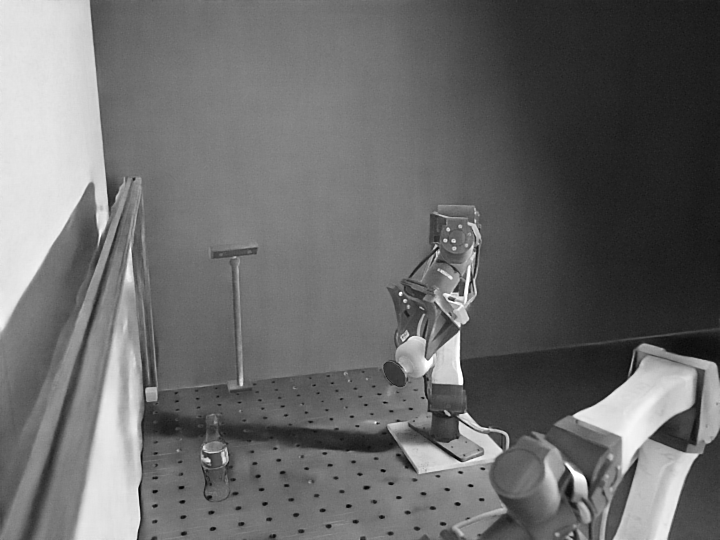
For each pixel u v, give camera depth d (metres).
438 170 3.578
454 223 1.136
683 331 4.346
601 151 3.840
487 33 3.471
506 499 0.645
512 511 0.659
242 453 1.496
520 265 3.869
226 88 3.164
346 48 3.281
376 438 1.562
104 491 0.808
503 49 3.518
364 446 1.527
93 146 1.761
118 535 0.944
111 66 3.000
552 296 3.985
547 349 4.175
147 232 3.220
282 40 3.185
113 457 0.930
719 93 3.978
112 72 3.007
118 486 0.955
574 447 0.719
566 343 4.099
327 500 1.327
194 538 1.213
